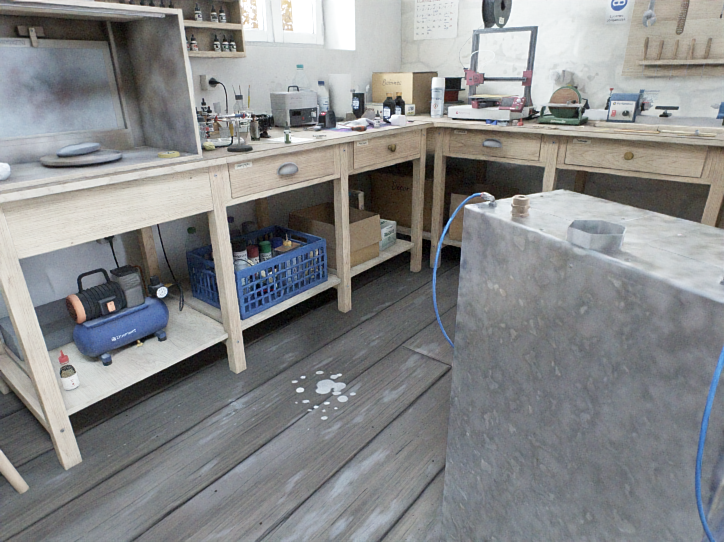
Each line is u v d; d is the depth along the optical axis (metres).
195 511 1.213
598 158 1.961
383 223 2.502
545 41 2.477
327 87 2.610
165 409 1.581
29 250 1.145
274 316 2.172
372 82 2.820
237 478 1.309
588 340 0.611
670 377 0.521
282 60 2.335
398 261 2.774
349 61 2.694
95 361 1.548
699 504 0.501
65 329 1.635
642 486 0.580
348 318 2.145
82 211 1.216
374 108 2.608
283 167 1.684
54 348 1.622
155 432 1.481
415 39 2.928
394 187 2.790
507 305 0.737
